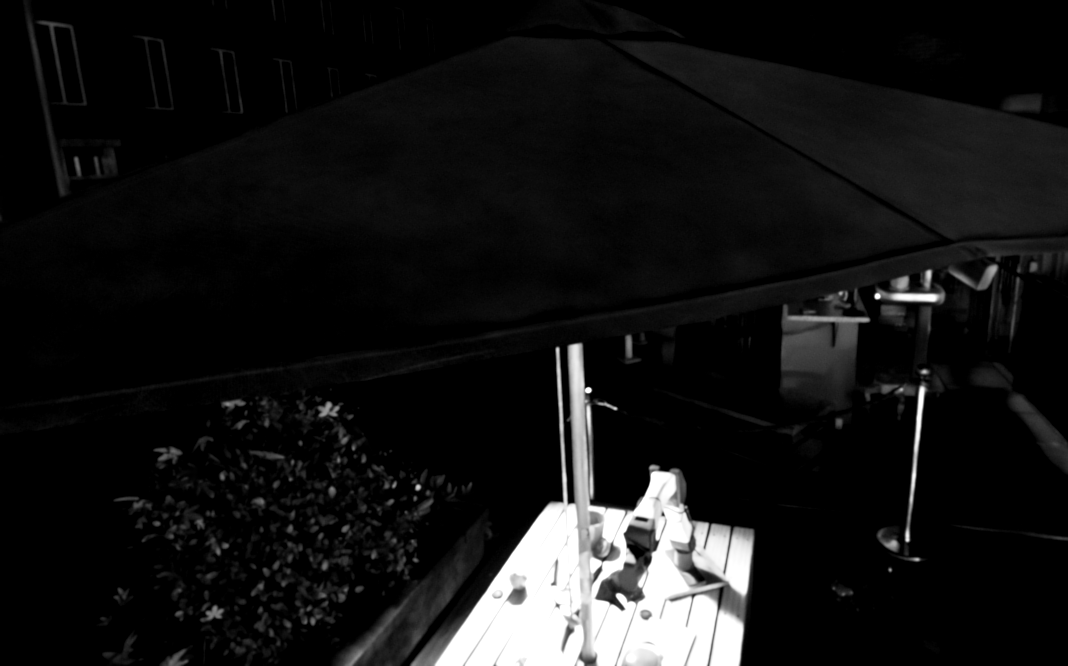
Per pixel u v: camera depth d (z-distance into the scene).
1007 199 0.752
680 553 2.051
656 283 0.495
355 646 1.972
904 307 6.967
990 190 0.772
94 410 0.316
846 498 3.954
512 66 0.978
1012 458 4.313
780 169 0.711
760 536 3.616
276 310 0.407
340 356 0.376
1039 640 2.726
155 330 0.374
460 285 0.462
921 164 0.819
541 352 7.407
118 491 4.550
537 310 0.446
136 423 5.859
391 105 0.751
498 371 6.818
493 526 3.875
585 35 1.207
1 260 0.403
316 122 0.674
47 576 3.560
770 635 2.861
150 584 3.457
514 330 0.419
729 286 0.501
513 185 0.616
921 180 0.756
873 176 0.728
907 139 0.917
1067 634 2.745
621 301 0.468
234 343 0.376
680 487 1.819
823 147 0.800
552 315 0.443
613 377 6.424
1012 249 0.597
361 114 0.712
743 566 2.105
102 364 0.345
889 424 4.969
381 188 0.570
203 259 0.439
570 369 1.544
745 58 1.229
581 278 0.488
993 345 6.164
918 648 2.732
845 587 3.148
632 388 6.085
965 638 2.774
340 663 1.904
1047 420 4.865
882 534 3.500
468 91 0.841
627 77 0.988
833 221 0.610
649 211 0.601
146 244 0.443
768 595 3.122
